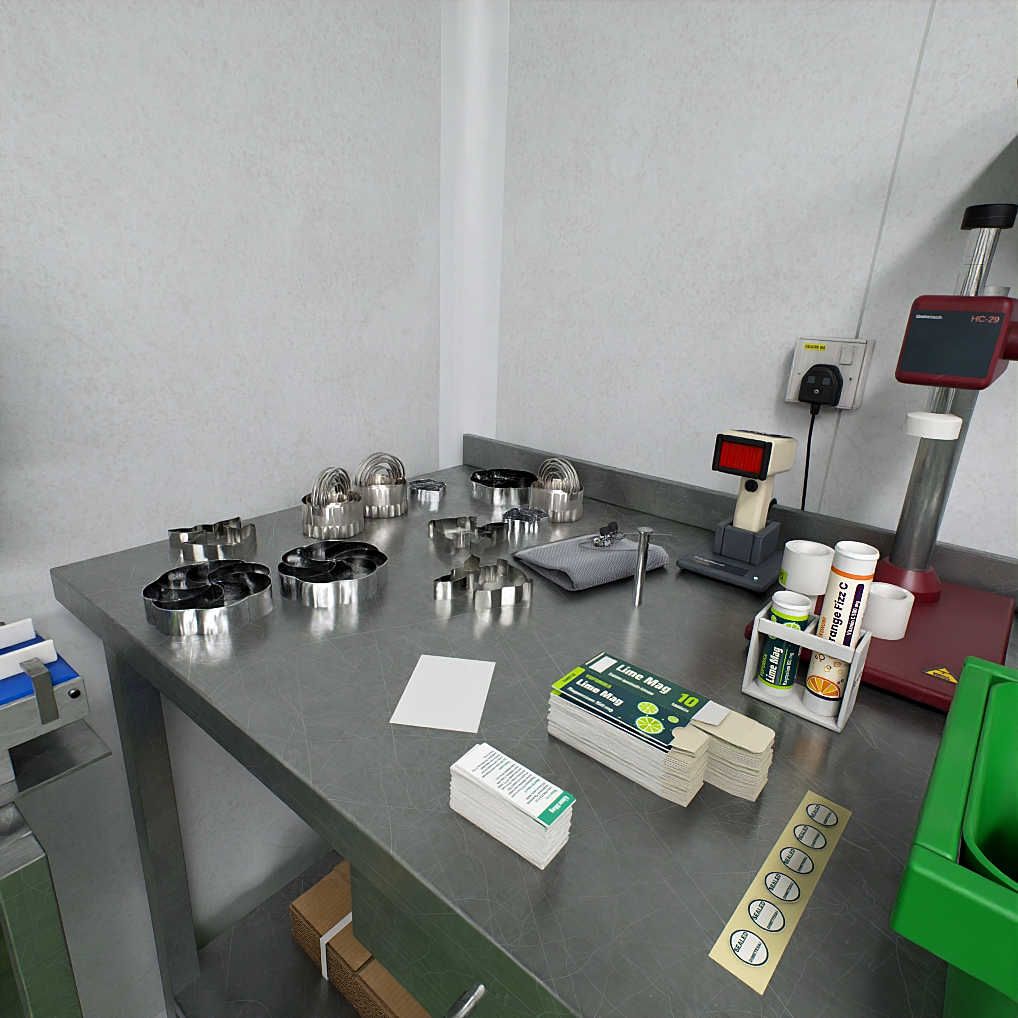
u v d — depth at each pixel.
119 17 0.714
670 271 0.962
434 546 0.847
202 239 0.830
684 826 0.420
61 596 0.732
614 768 0.464
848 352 0.804
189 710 0.556
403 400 1.157
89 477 0.795
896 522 0.846
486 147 1.109
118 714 0.802
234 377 0.905
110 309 0.770
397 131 1.016
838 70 0.779
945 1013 0.291
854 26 0.760
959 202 0.735
